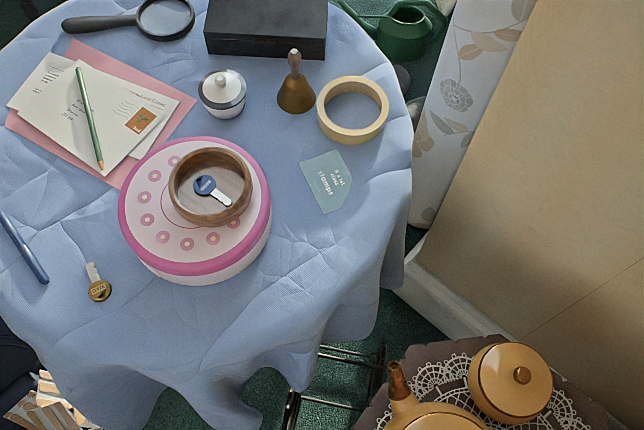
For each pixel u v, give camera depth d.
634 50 0.503
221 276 0.649
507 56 0.836
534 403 0.674
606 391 0.995
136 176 0.661
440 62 0.939
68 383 0.695
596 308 0.833
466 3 0.807
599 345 0.902
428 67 1.617
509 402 0.673
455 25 0.854
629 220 0.657
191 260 0.618
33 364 1.123
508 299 1.008
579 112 0.596
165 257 0.619
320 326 0.666
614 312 0.809
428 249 1.093
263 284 0.665
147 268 0.675
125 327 0.642
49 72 0.791
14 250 0.682
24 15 1.690
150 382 0.903
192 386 0.659
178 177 0.640
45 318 0.645
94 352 0.630
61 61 0.799
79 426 1.153
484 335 1.140
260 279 0.668
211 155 0.652
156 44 0.817
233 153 0.640
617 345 0.865
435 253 1.084
